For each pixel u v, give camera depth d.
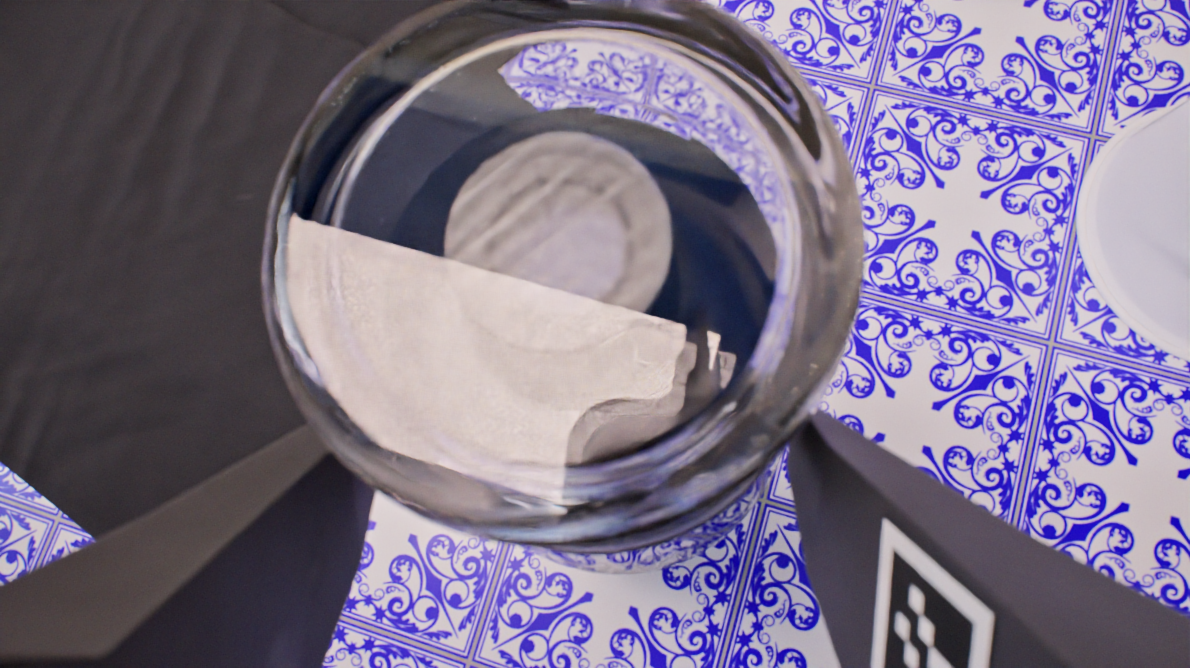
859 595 0.093
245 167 0.263
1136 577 0.221
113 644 0.060
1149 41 0.254
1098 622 0.067
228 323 0.253
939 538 0.079
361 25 0.273
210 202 0.262
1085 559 0.223
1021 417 0.233
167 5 0.276
